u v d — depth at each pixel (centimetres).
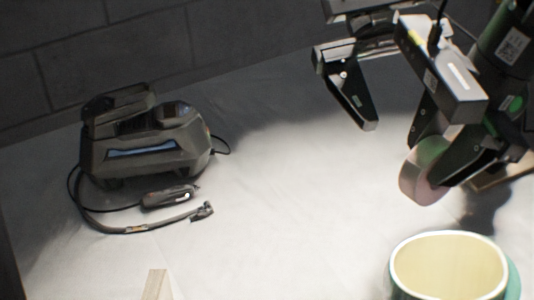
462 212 112.1
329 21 73.3
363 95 75.0
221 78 144.4
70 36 186.9
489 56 63.4
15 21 178.4
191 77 209.1
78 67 193.1
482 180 115.1
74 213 119.5
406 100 134.2
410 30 65.3
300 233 112.0
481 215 111.3
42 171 128.2
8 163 130.8
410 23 66.2
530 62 62.5
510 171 116.1
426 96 72.7
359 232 111.0
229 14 201.7
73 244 114.3
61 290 107.5
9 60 183.9
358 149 125.2
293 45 216.3
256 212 116.1
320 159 124.1
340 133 128.7
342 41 77.1
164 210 118.2
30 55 185.5
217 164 125.4
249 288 104.9
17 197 123.7
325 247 109.4
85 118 114.1
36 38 183.4
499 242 106.9
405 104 133.3
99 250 112.9
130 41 194.7
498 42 62.6
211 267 108.5
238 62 212.3
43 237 116.0
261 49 212.7
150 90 113.6
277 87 140.5
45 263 111.8
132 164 117.5
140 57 198.8
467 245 89.2
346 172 121.1
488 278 89.2
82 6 183.3
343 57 75.8
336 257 107.8
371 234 110.5
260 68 145.8
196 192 118.9
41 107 195.6
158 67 202.9
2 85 187.2
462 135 67.6
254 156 126.1
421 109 73.1
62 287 107.9
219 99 139.3
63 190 124.0
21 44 182.7
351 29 78.3
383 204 114.9
